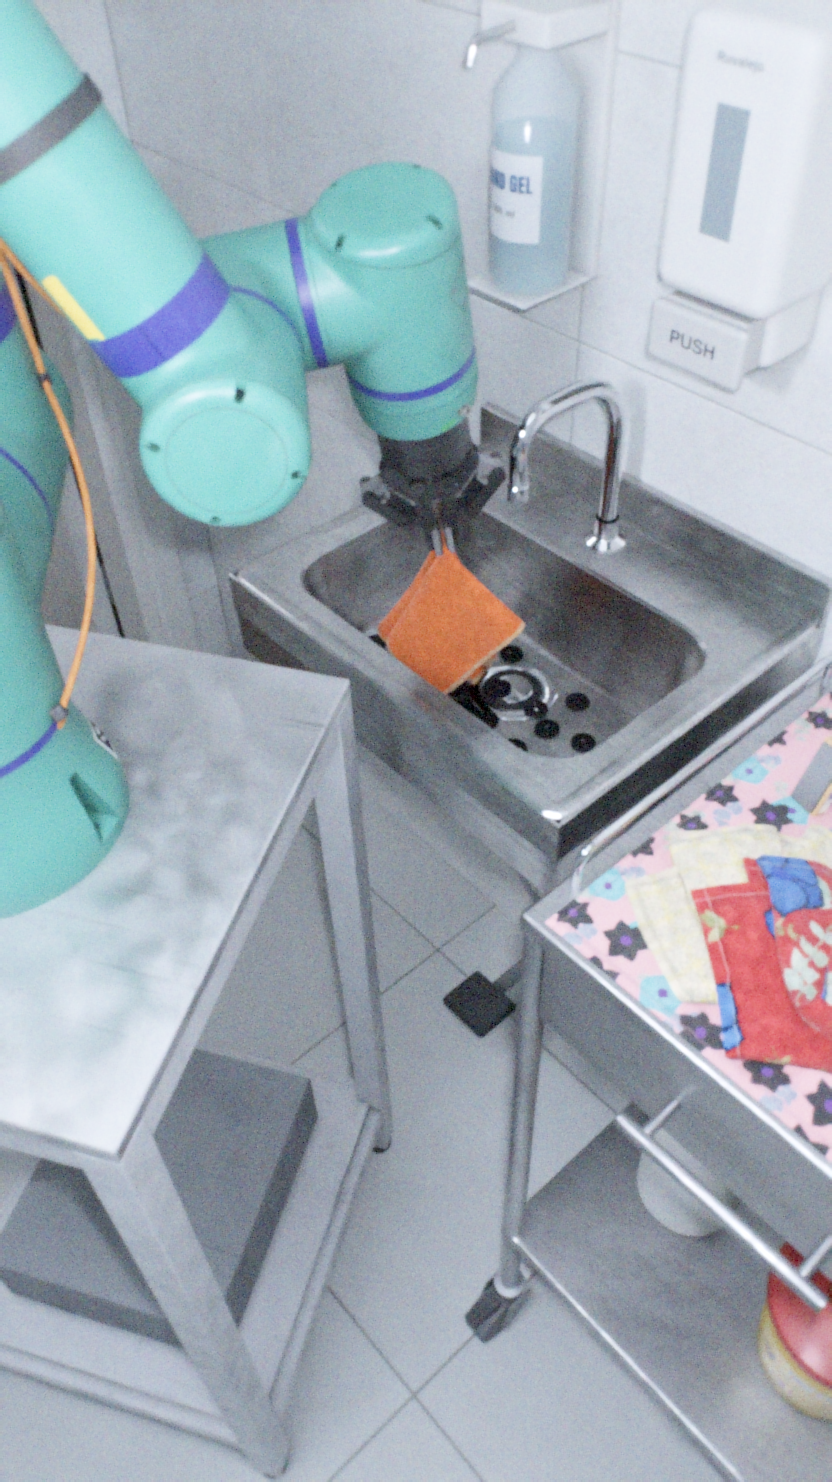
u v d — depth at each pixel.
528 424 0.945
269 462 0.660
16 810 0.769
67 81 0.555
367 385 0.821
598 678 1.162
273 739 0.921
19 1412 1.365
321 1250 1.356
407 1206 1.527
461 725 0.959
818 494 0.978
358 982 1.261
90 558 0.807
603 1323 1.177
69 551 2.041
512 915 1.844
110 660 0.994
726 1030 0.738
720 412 1.014
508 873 1.780
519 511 1.178
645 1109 0.838
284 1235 1.356
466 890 1.893
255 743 0.918
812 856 0.817
